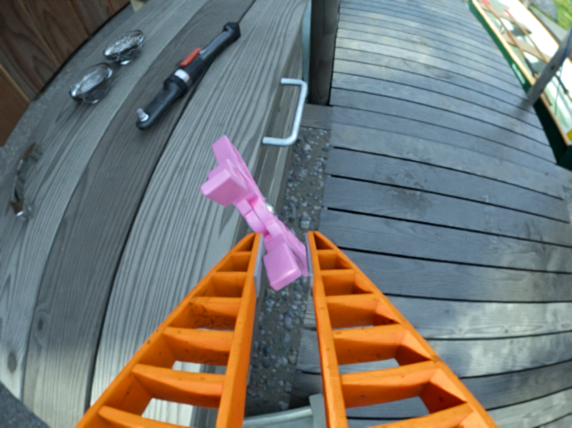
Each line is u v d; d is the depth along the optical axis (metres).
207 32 0.433
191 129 0.320
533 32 1.798
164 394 0.053
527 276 0.708
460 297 0.704
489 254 0.755
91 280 0.239
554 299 0.656
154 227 0.264
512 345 0.614
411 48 1.254
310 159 0.928
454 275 0.735
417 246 0.782
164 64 0.393
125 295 0.234
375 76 1.125
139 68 0.396
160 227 0.264
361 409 0.588
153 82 0.372
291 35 0.411
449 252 0.768
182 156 0.302
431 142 0.954
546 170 0.900
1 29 0.216
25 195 0.294
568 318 0.612
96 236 0.261
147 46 0.431
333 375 0.051
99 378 0.195
